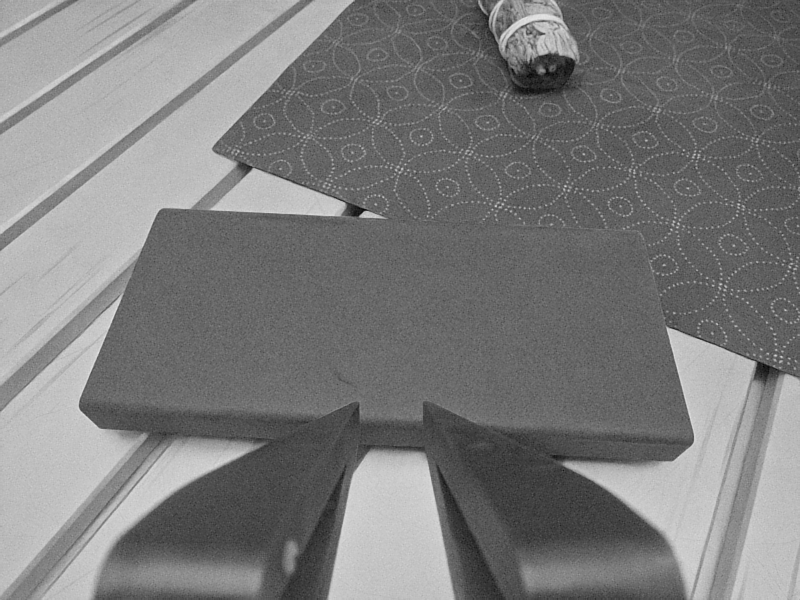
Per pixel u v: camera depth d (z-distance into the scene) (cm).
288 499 8.2
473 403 17.7
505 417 17.5
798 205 26.0
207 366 18.4
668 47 32.5
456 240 21.6
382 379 18.2
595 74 30.9
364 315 19.6
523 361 18.6
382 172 26.6
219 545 6.9
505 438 10.9
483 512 8.4
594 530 7.2
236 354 18.6
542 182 26.4
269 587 6.9
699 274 23.7
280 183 26.2
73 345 21.5
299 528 8.3
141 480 18.8
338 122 28.5
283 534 7.5
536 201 25.8
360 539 17.9
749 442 21.1
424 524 18.2
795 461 19.6
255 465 9.5
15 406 20.1
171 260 20.9
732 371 21.4
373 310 19.7
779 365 21.5
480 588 10.2
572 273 20.8
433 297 20.1
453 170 26.8
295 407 17.6
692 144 28.0
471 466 9.5
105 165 27.7
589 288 20.4
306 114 28.8
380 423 17.4
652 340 19.1
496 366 18.5
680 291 23.2
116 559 6.7
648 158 27.5
